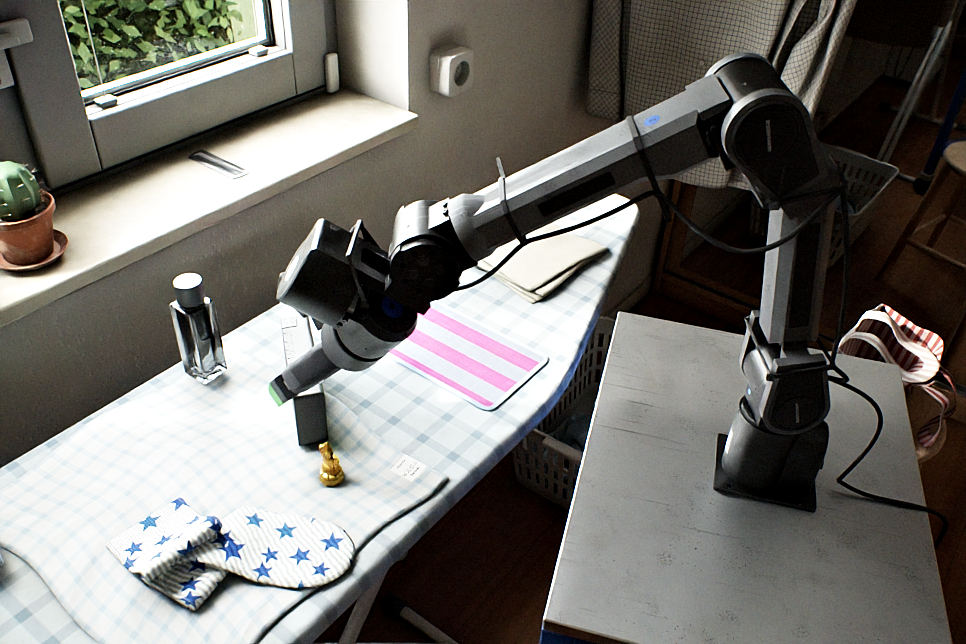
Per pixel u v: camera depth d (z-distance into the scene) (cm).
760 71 61.8
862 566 78.6
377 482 85.5
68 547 77.5
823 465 88.6
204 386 95.4
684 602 74.5
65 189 109.7
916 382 151.7
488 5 142.1
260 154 121.3
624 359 100.9
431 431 91.8
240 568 75.3
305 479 85.4
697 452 89.2
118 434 89.0
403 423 92.6
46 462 85.4
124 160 113.0
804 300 71.3
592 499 83.4
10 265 95.8
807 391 75.2
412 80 133.9
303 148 123.4
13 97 99.7
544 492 197.7
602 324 218.7
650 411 93.9
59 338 100.4
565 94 175.6
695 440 90.6
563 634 73.1
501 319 108.4
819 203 65.6
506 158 166.7
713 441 90.6
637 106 170.3
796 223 66.6
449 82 135.0
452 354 102.0
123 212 106.9
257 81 125.8
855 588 76.6
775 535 81.0
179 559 74.4
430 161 146.5
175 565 74.2
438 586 178.3
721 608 74.2
